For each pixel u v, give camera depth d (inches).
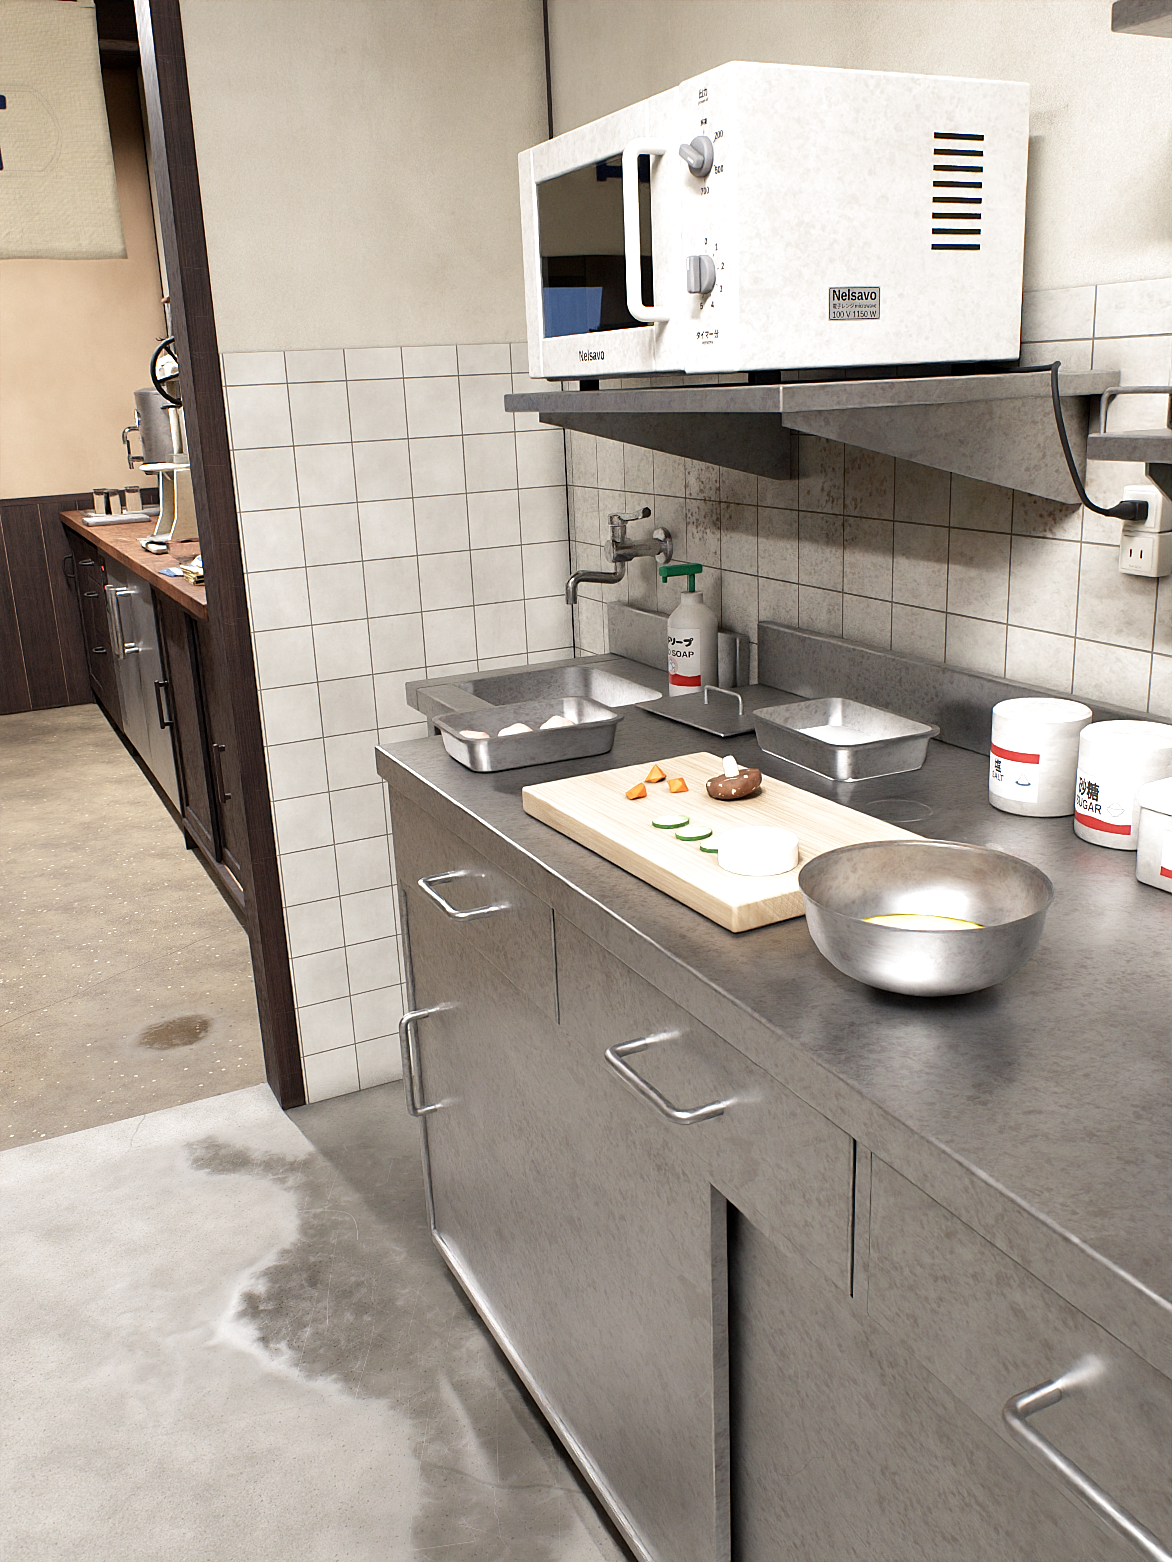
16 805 175.37
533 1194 57.91
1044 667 56.58
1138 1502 26.49
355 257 85.20
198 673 133.26
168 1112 97.89
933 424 48.97
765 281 46.77
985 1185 28.76
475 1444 65.72
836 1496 40.27
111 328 220.34
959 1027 35.32
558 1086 52.99
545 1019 52.61
